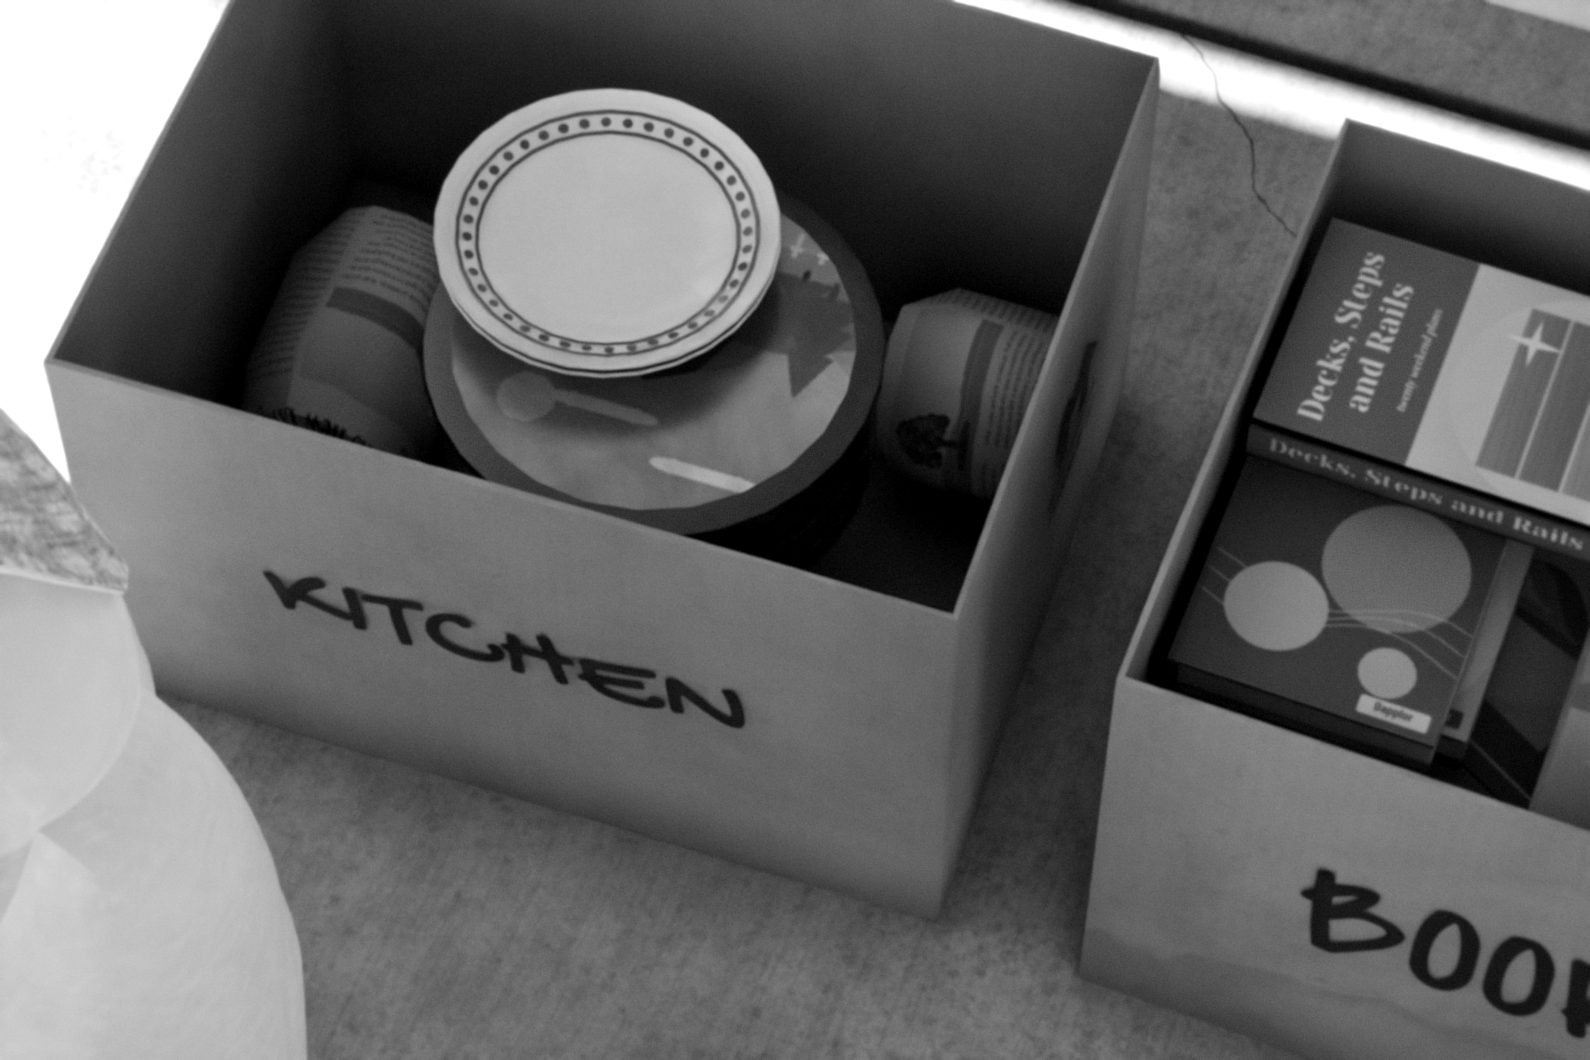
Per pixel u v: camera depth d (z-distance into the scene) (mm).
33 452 1207
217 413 1774
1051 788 1958
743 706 1826
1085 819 1950
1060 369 1822
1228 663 1756
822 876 1920
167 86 2167
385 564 1827
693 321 1852
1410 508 1795
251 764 1964
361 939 1917
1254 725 1697
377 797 1955
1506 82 2170
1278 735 1695
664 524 1822
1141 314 2095
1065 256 1999
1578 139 2159
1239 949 1835
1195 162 2143
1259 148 2148
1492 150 2148
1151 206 2129
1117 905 1845
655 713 1854
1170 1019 1898
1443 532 1789
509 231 1884
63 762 1172
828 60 1941
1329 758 1695
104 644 1188
